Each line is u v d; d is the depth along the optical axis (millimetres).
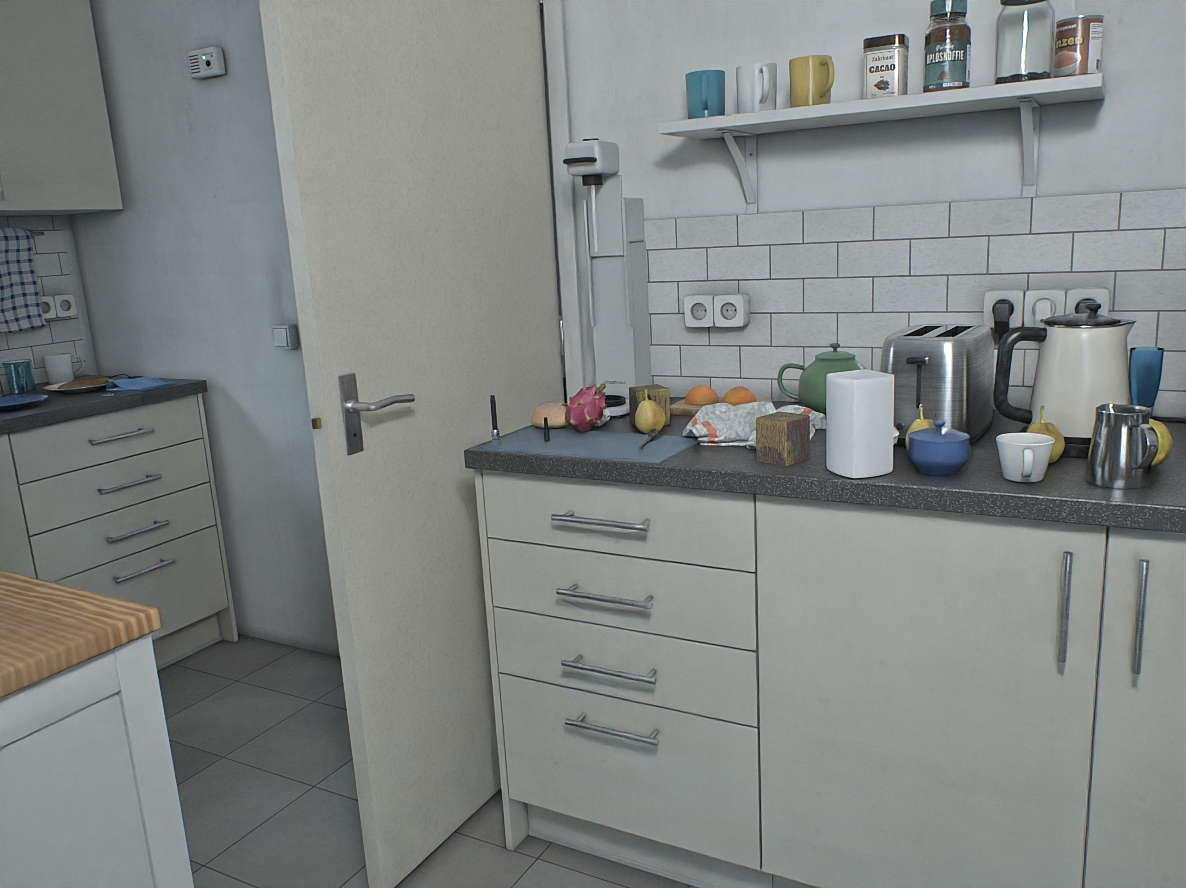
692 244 2172
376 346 1810
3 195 2674
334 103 1676
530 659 1919
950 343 1603
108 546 2810
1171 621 1333
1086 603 1382
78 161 2903
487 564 1918
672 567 1708
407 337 1887
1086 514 1327
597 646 1830
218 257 2943
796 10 1956
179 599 3037
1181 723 1356
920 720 1545
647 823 1867
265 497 3086
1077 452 1533
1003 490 1386
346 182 1714
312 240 1651
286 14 1570
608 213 2074
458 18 1965
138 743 1135
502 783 2034
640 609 1762
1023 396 1903
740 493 1611
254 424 3033
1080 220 1787
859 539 1527
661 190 2187
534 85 2227
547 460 1752
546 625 1879
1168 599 1328
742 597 1653
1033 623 1424
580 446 1801
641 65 2143
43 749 1040
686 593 1706
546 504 1813
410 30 1838
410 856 1998
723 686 1712
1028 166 1788
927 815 1576
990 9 1787
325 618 3076
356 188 1737
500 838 2111
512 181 2173
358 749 1866
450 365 2013
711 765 1763
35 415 2566
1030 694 1450
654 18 2104
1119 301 1785
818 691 1623
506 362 2197
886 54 1753
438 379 1981
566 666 1823
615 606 1788
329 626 3075
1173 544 1310
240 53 2713
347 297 1734
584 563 1801
